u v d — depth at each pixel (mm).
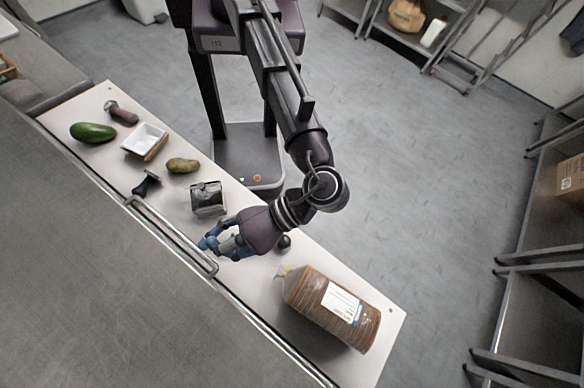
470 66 2608
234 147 1573
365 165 1978
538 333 1419
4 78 717
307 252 729
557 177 1964
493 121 2462
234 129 1635
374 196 1863
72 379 449
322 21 2772
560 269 1341
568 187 1821
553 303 1515
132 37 2208
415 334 1480
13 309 480
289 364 509
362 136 2109
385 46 2746
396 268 1642
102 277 526
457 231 1839
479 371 1330
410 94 2449
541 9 2075
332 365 614
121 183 735
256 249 368
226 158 1529
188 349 494
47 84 827
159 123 847
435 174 2048
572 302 1646
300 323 644
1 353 450
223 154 1538
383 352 644
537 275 1780
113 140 793
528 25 2061
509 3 2164
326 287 586
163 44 2229
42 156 621
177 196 744
